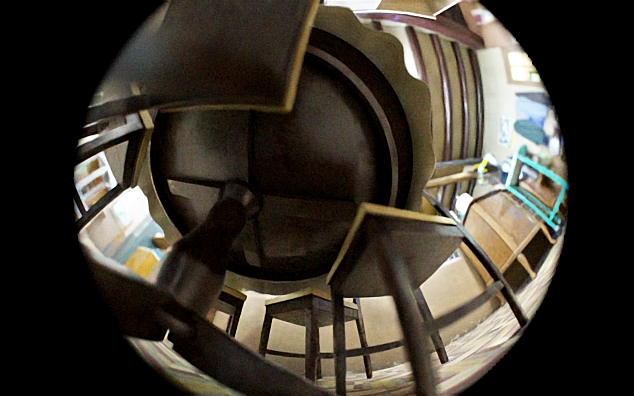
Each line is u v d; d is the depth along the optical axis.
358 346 0.662
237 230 0.456
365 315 0.874
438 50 1.513
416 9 0.275
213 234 0.348
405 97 0.442
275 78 0.142
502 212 0.662
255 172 0.595
